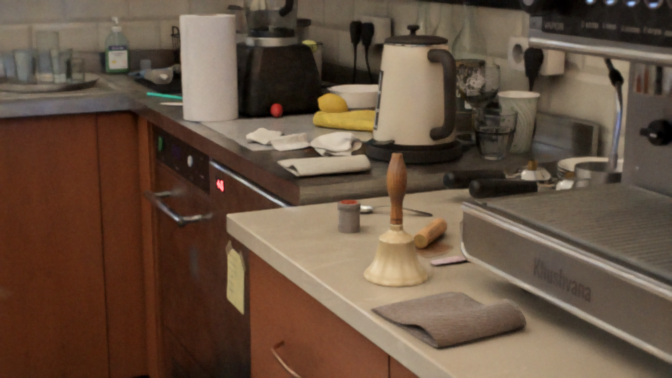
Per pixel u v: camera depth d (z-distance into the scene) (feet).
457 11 7.636
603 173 4.540
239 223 5.050
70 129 8.671
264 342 5.160
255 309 5.237
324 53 9.884
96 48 10.487
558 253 3.535
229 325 7.054
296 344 4.759
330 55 9.761
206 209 7.493
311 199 5.487
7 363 8.869
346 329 4.225
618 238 3.543
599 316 3.366
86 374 9.200
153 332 9.111
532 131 6.384
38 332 8.928
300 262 4.424
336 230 4.925
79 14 10.335
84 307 9.058
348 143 6.413
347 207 4.843
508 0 6.988
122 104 8.725
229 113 7.480
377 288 4.091
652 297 3.126
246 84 7.637
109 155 8.871
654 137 4.070
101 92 8.878
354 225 4.874
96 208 8.913
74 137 8.700
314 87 7.824
